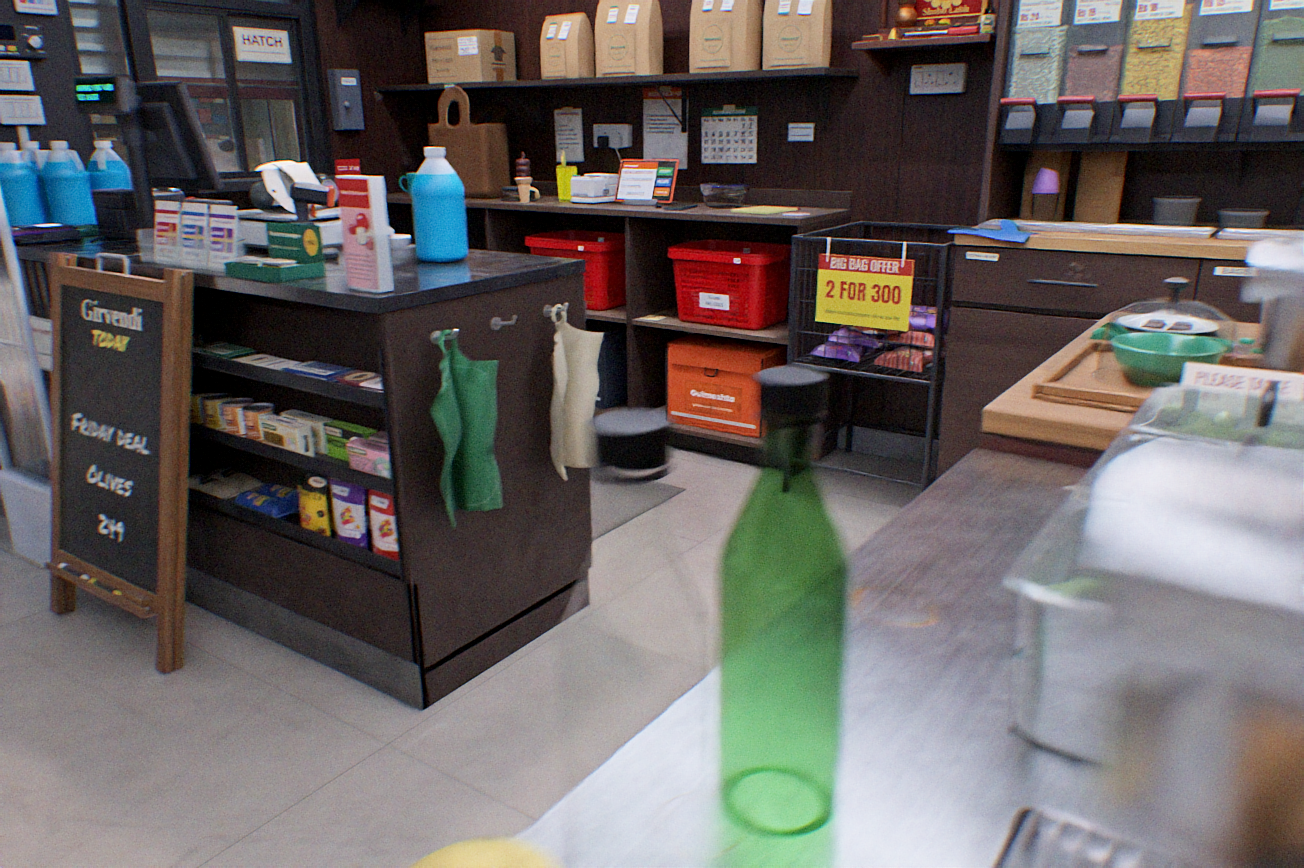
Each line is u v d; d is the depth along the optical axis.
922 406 3.505
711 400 3.624
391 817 1.787
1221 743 0.094
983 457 1.048
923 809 0.518
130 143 2.495
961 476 0.994
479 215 4.506
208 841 1.738
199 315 2.442
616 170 4.011
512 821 1.771
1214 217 2.831
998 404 1.098
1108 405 1.073
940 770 0.549
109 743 2.017
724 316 3.518
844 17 3.311
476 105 4.359
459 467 2.025
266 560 2.321
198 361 2.250
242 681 2.228
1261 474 0.093
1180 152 2.838
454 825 1.764
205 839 1.743
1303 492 0.090
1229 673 0.091
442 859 0.363
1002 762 0.555
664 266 3.812
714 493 3.304
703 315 3.640
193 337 2.367
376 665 2.162
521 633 2.337
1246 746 0.093
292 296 1.959
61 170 2.964
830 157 3.465
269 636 2.402
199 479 2.437
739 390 3.546
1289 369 0.288
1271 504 0.090
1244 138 2.481
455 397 1.969
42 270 2.563
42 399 2.589
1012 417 1.072
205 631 2.450
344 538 2.131
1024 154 2.962
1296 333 0.284
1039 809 0.495
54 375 2.441
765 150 3.603
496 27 4.181
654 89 3.806
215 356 2.207
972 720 0.593
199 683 2.224
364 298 1.831
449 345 1.984
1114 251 2.509
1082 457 1.043
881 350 3.540
